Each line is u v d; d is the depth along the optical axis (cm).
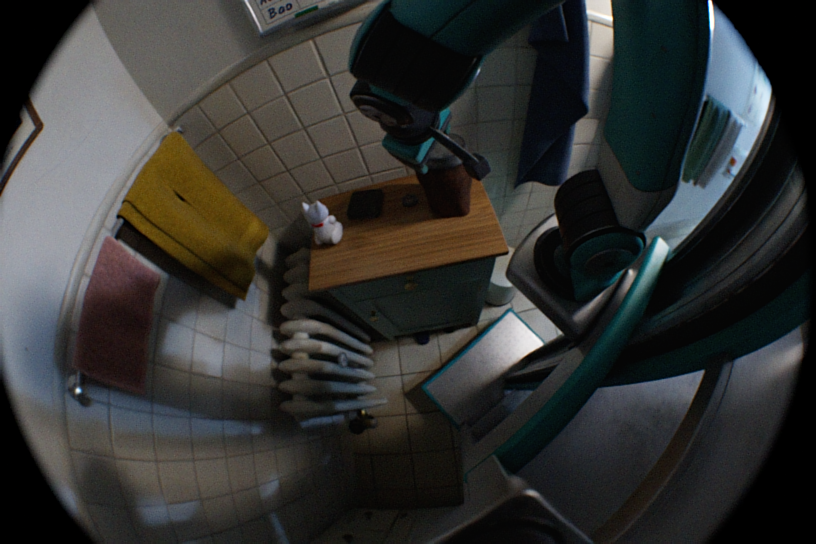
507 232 105.2
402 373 121.9
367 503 91.7
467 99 50.7
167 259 41.5
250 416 56.0
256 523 36.2
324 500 70.0
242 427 51.3
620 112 12.2
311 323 72.1
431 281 69.3
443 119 29.0
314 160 62.8
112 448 13.5
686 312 11.4
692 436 5.0
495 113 54.3
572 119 45.7
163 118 36.0
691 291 15.4
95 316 17.3
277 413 68.0
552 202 88.2
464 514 6.2
